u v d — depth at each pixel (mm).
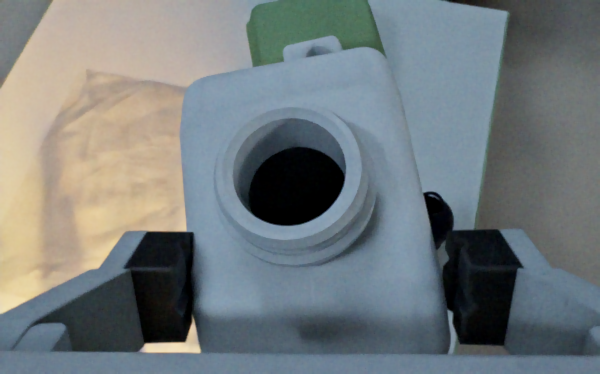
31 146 612
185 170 113
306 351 101
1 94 646
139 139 605
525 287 90
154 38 667
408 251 100
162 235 106
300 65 121
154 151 597
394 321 99
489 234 102
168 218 561
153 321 100
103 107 627
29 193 585
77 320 86
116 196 576
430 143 579
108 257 98
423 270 99
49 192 584
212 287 103
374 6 665
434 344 100
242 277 103
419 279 99
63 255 552
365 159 92
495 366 58
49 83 649
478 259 94
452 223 469
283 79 119
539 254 95
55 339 75
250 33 605
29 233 565
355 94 112
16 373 59
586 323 81
